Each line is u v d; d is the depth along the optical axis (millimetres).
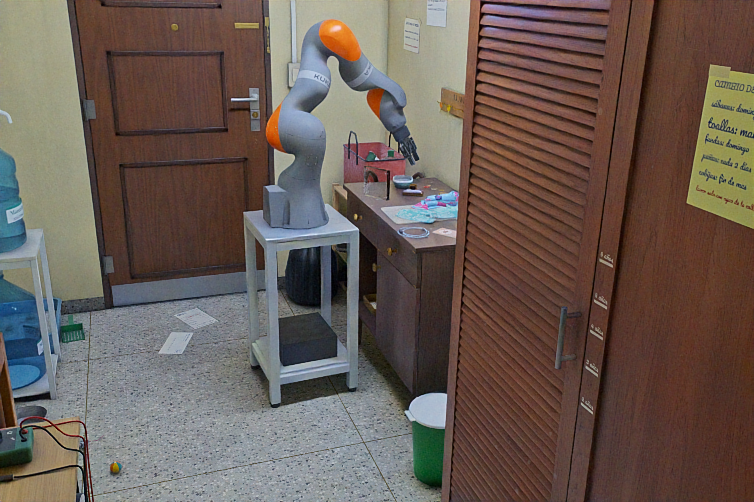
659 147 1224
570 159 1460
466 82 1855
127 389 3145
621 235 1334
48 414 2960
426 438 2516
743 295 1087
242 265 4055
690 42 1139
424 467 2568
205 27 3591
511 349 1778
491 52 1735
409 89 3686
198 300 4016
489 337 1888
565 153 1477
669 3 1174
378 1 3833
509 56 1657
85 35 3429
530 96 1593
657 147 1229
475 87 1816
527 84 1597
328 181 4069
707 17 1103
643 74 1235
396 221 2807
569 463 1569
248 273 3152
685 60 1152
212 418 2950
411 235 2662
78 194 3650
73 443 1318
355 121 4006
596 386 1447
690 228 1175
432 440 2508
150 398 3081
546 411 1644
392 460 2717
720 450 1163
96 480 2583
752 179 1051
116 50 3493
